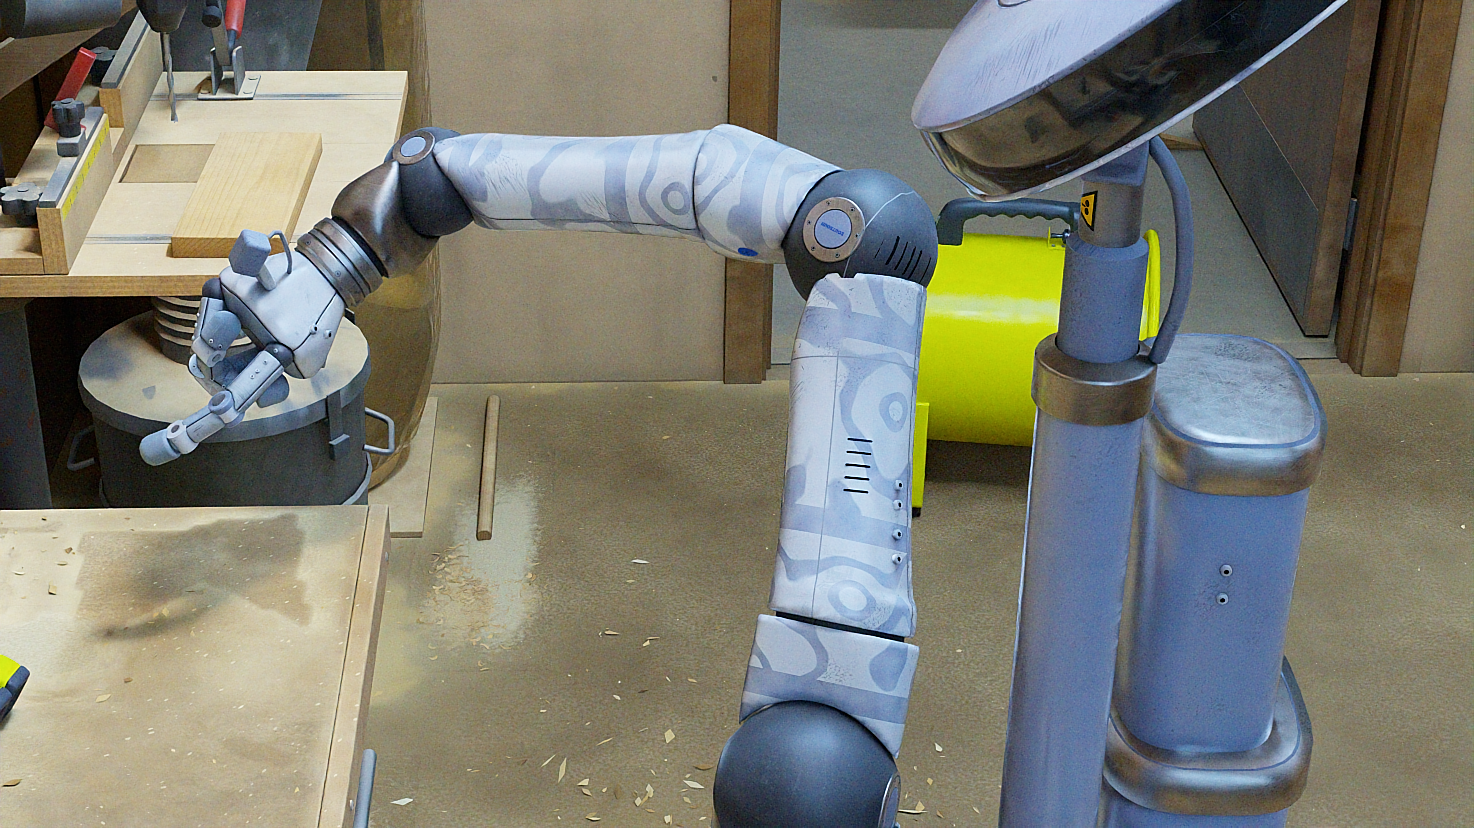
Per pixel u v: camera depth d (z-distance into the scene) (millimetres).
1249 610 1249
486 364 3769
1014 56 914
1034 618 1131
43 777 1454
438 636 3132
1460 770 2909
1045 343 1083
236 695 1535
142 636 1595
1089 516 1092
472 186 1529
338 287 1538
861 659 1358
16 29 1844
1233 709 1280
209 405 1495
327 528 1726
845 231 1390
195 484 2782
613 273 3705
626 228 1500
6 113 3258
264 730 1502
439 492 3472
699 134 1471
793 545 1380
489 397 3704
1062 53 885
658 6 3496
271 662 1570
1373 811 2832
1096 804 1190
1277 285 4182
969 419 3342
